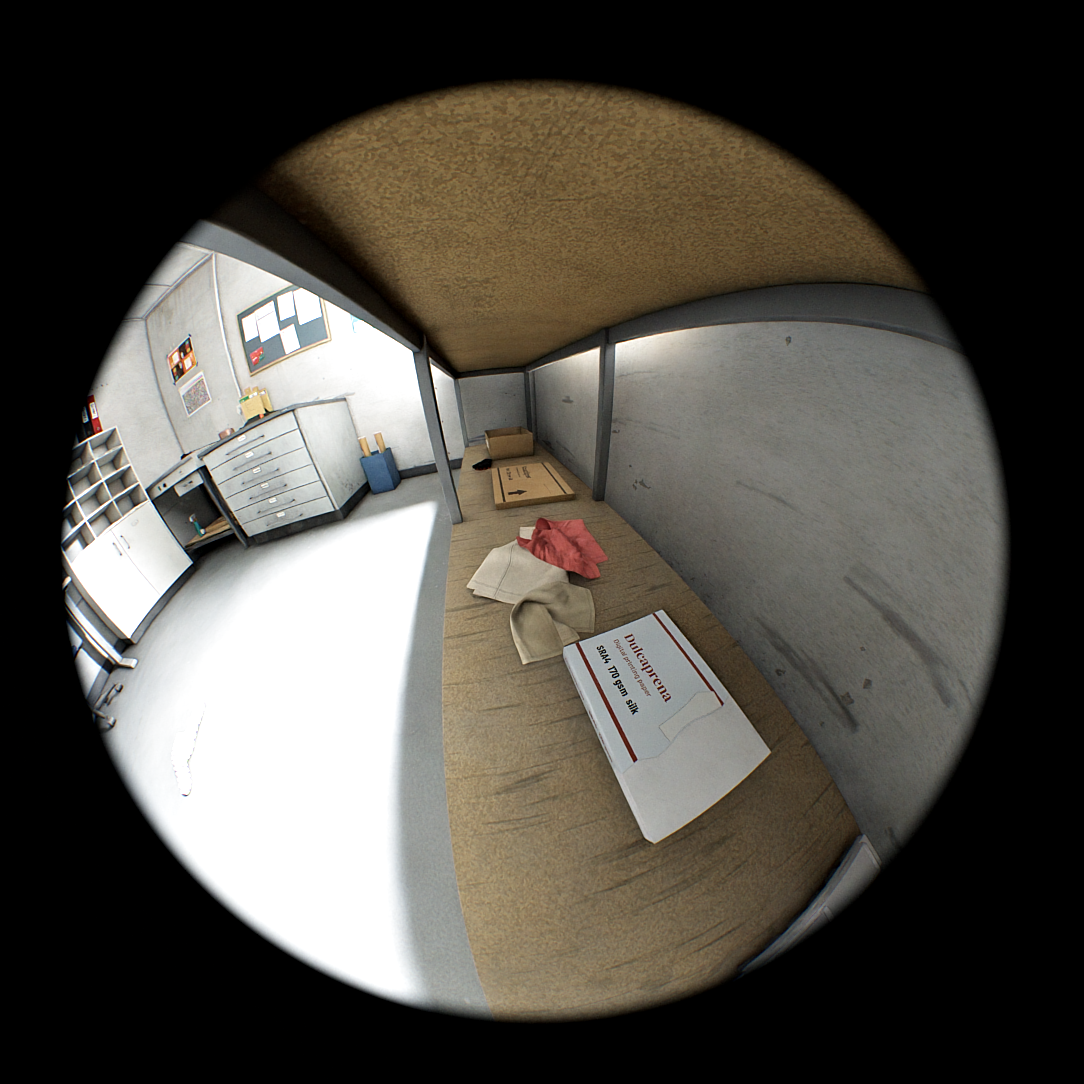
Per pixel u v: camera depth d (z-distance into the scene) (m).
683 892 0.107
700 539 0.560
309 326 1.002
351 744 0.418
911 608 0.113
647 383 0.600
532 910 0.115
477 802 0.231
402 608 0.798
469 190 0.074
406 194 0.063
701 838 0.159
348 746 0.412
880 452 0.139
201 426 0.972
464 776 0.259
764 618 0.388
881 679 0.142
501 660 0.419
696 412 0.469
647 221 0.107
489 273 0.228
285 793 0.271
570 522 0.766
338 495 1.375
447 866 0.238
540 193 0.084
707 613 0.463
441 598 0.835
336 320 1.067
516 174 0.062
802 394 0.228
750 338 0.270
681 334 0.416
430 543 1.128
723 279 0.175
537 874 0.155
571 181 0.070
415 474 2.034
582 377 0.986
